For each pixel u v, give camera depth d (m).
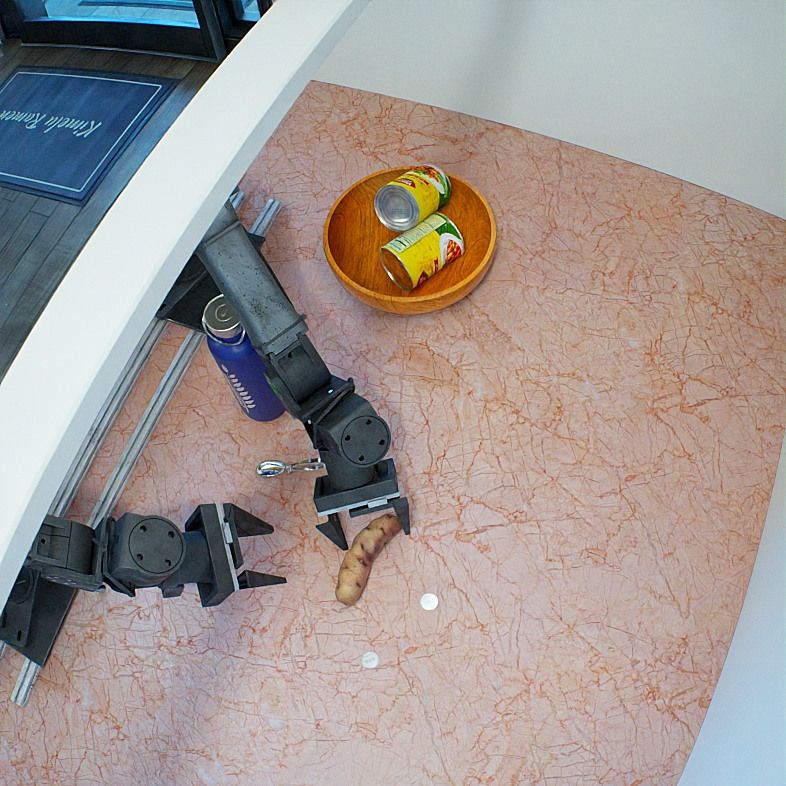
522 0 1.080
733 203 1.259
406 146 1.343
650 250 1.224
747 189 1.226
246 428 1.136
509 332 1.175
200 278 1.211
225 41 2.488
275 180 1.329
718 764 0.763
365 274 1.205
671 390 1.120
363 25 1.256
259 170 1.342
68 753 0.941
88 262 0.273
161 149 0.295
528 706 0.949
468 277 1.126
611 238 1.237
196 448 1.128
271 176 1.334
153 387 1.174
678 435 1.090
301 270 1.245
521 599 1.010
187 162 0.290
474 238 1.210
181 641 1.010
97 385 0.257
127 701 0.976
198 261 1.196
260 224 1.269
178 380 1.167
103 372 0.259
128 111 2.467
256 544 1.063
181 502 1.094
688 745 0.904
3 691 0.980
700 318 1.167
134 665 0.998
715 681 0.938
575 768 0.908
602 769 0.904
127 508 1.095
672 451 1.081
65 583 0.763
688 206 1.259
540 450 1.095
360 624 1.010
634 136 1.245
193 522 0.873
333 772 0.927
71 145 2.424
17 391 0.253
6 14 2.662
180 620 1.023
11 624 0.989
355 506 0.956
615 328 1.168
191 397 1.163
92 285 0.269
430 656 0.986
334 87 1.422
